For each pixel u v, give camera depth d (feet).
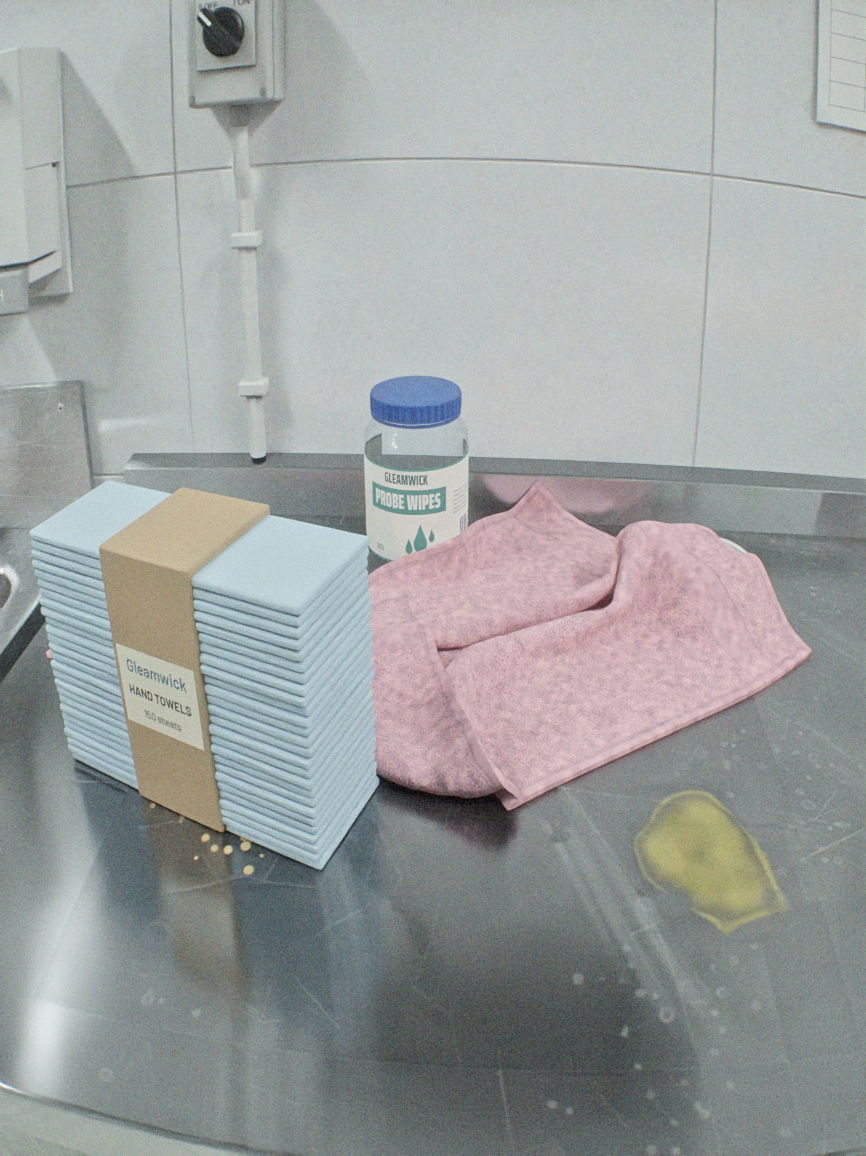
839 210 2.796
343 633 1.766
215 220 3.007
